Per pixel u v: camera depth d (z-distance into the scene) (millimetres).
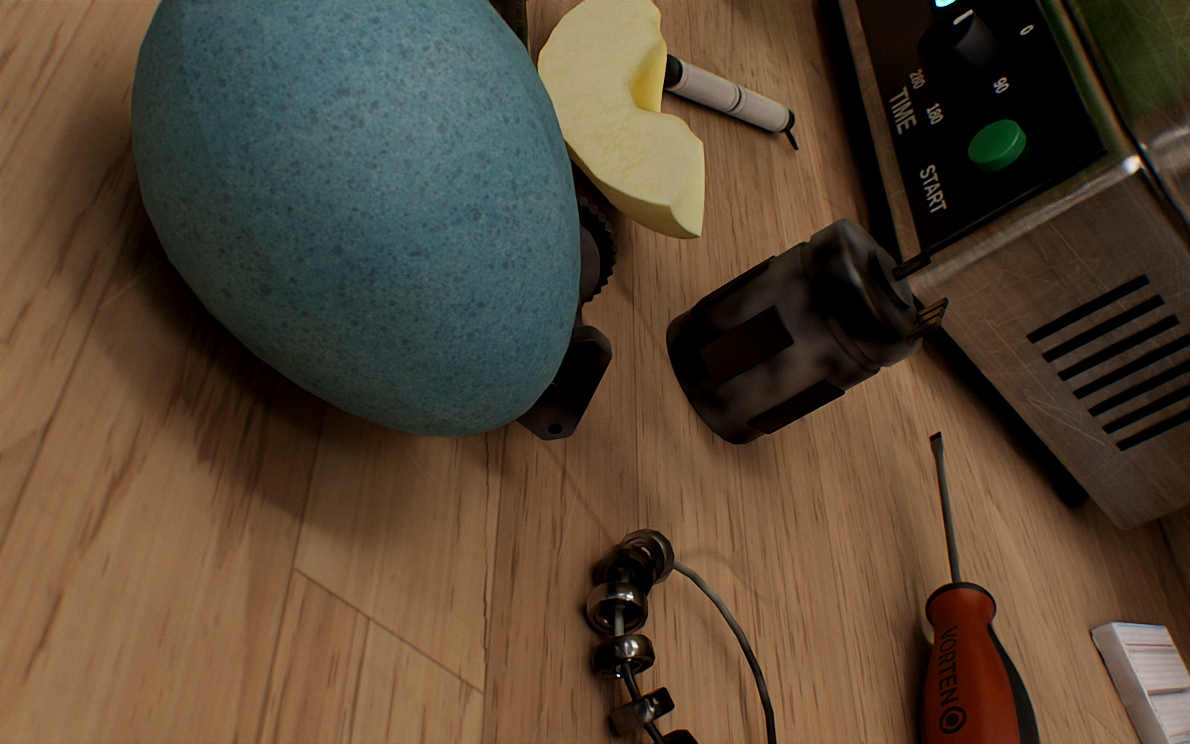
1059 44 519
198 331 208
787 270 326
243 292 187
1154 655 542
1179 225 477
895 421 456
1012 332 508
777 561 331
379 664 204
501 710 222
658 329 341
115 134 215
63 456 176
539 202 193
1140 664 518
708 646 285
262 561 195
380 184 179
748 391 330
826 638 332
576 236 205
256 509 199
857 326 316
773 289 326
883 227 568
